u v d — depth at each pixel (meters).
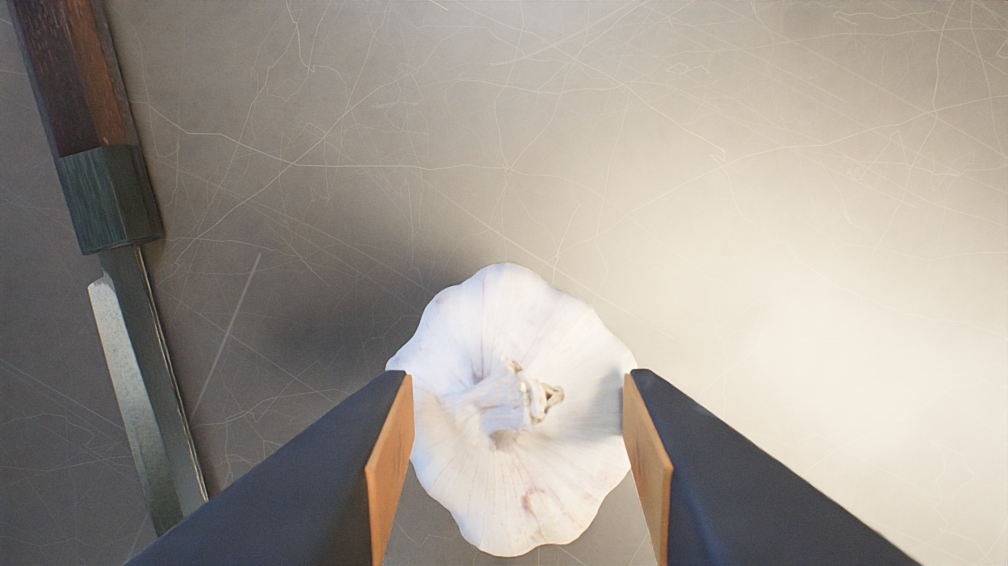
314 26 0.254
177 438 0.252
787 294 0.252
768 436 0.253
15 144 0.259
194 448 0.255
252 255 0.257
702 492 0.094
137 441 0.254
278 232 0.257
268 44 0.254
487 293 0.153
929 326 0.250
